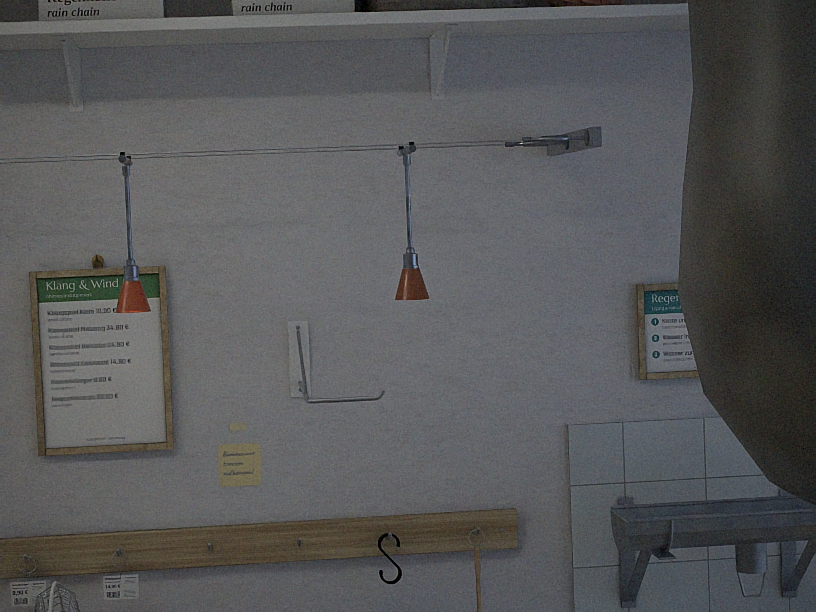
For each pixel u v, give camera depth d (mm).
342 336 3011
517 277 3038
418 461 3036
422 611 3050
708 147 142
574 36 3028
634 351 3067
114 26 2707
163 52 2954
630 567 3074
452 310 3029
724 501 2880
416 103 3004
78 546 2960
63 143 2943
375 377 3020
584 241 3048
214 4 2959
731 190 137
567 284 3048
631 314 3063
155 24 2714
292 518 3017
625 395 3069
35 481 2967
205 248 2978
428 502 3041
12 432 2959
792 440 136
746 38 136
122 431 2968
